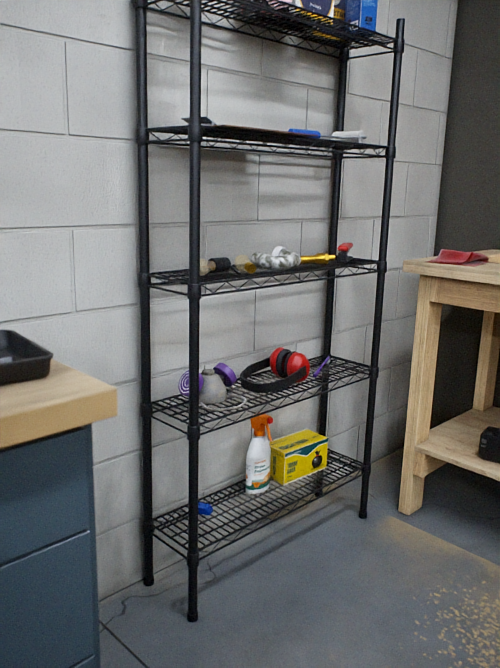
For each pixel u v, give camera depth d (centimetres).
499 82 231.7
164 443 174.2
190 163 134.6
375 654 151.7
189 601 160.1
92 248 146.7
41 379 77.3
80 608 80.2
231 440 193.4
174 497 180.6
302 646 153.7
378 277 194.6
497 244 241.2
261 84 174.7
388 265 237.8
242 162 175.1
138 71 143.2
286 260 166.1
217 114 165.6
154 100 151.1
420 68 228.5
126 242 153.0
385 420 258.2
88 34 136.1
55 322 143.4
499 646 155.5
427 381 207.7
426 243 254.8
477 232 246.3
